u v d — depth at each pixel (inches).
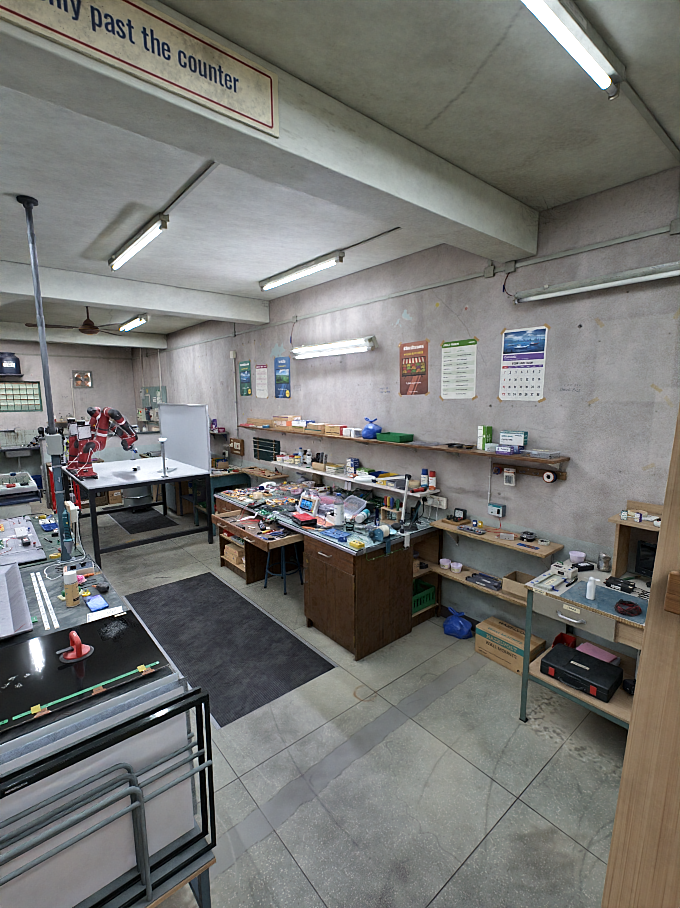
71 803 46.37
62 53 42.30
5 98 62.52
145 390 355.43
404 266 135.93
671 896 18.51
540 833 70.21
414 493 129.21
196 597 152.62
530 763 83.47
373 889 62.44
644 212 87.32
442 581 137.03
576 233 97.28
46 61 42.87
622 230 90.51
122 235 116.43
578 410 100.75
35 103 63.64
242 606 145.88
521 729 91.91
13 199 94.66
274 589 158.62
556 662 90.14
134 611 142.97
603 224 93.05
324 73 58.07
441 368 129.08
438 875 64.20
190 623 135.29
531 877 63.85
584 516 102.11
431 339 130.81
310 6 48.02
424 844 68.62
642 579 92.09
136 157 78.28
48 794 47.98
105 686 58.82
